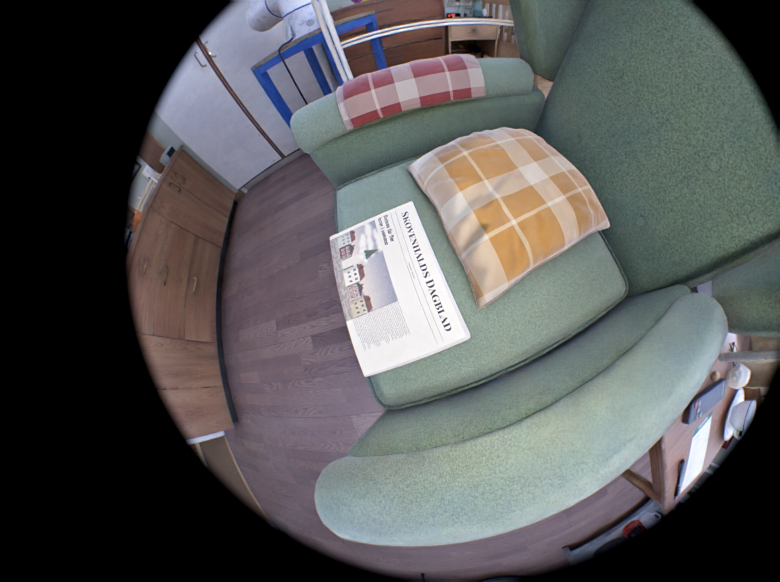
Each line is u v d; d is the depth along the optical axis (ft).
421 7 1.966
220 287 2.280
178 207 1.224
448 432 0.522
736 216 0.339
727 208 0.381
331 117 0.901
